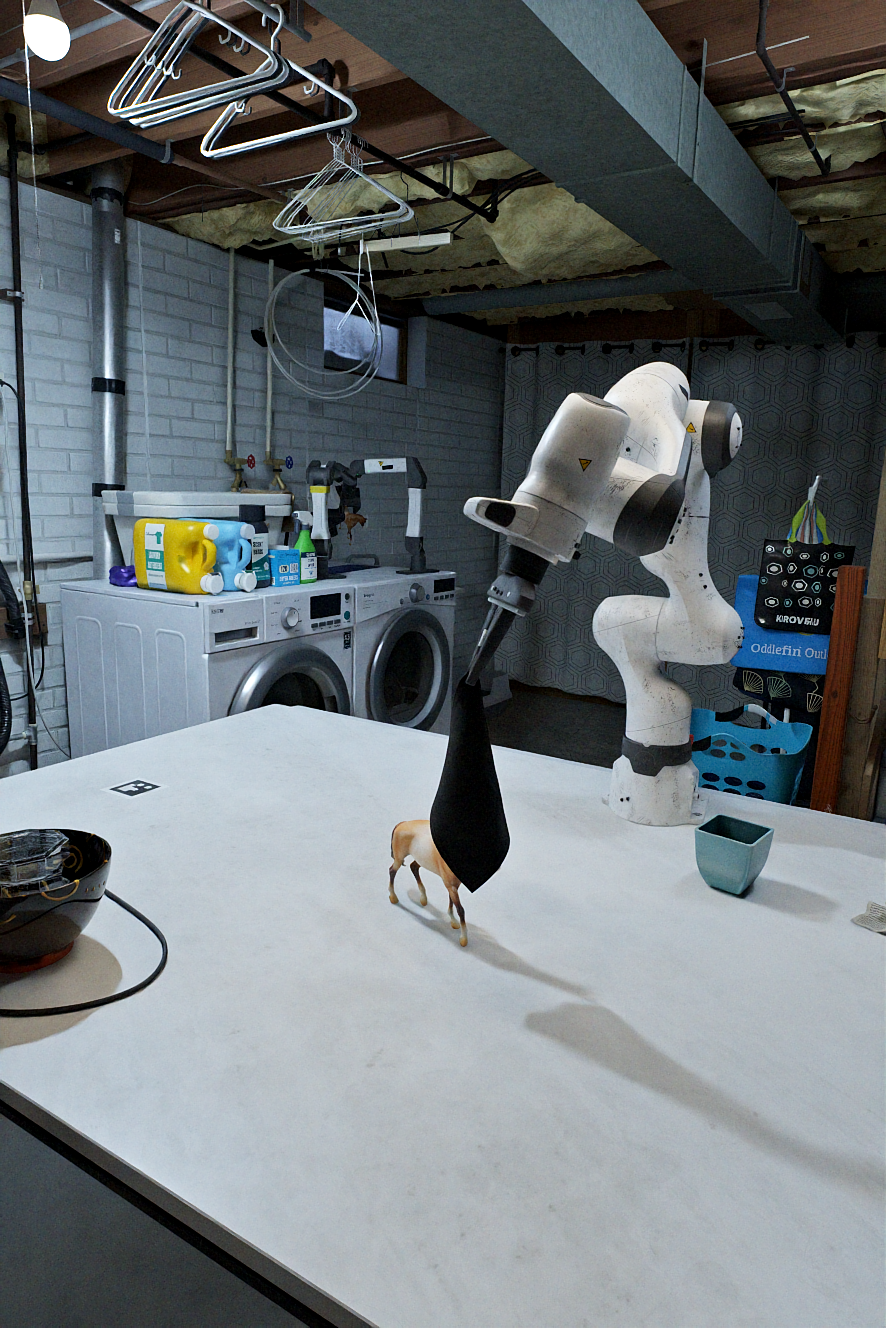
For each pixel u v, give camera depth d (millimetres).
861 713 2122
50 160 2759
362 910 1158
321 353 4047
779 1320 596
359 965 1024
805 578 2942
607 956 1060
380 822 1465
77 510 3083
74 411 3023
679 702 1460
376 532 4585
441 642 3556
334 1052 866
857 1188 713
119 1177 727
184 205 3101
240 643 2634
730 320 4743
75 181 3105
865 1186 715
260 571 2862
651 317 4969
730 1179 718
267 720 2079
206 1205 678
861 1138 769
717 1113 795
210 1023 906
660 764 1470
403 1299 604
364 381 4338
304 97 2204
